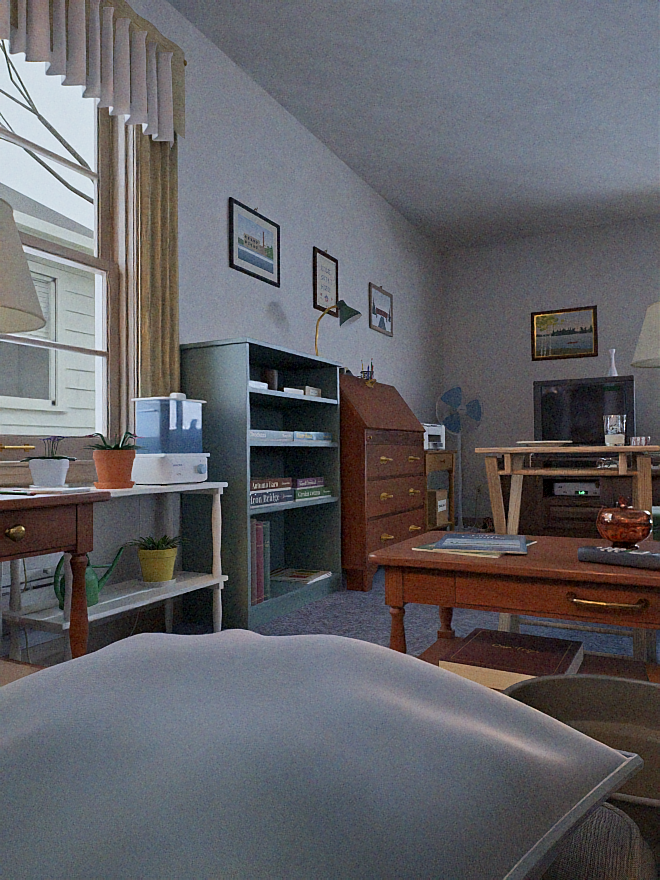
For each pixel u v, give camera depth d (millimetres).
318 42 2690
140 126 2249
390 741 271
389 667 356
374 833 216
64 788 239
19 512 1241
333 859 204
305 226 3367
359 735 270
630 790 929
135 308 2247
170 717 284
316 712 285
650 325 2382
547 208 4561
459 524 5114
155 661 349
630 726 940
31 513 1265
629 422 4304
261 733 261
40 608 1763
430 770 261
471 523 5331
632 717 940
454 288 5446
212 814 217
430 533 1766
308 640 381
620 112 3274
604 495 2358
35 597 1841
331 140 3535
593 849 356
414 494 3522
